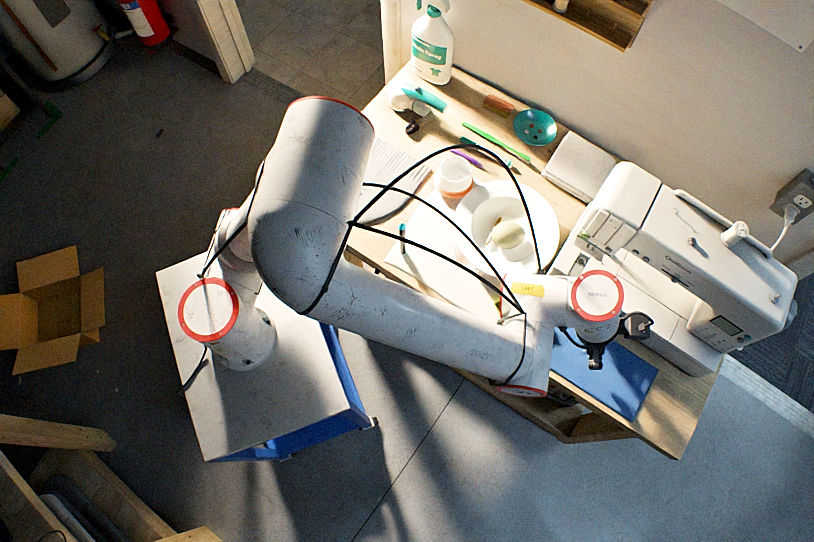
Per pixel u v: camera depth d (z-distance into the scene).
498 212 1.113
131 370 1.770
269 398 1.008
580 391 0.979
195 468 1.647
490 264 0.746
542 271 0.784
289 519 1.590
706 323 0.861
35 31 1.921
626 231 0.800
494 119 1.211
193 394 1.009
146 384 1.752
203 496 1.612
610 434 1.223
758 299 0.739
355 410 1.121
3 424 1.123
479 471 1.646
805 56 0.672
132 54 2.342
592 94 1.073
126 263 1.925
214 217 1.992
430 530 1.577
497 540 1.561
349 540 1.566
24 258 1.938
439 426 1.702
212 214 1.997
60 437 1.342
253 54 2.244
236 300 0.862
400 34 1.296
